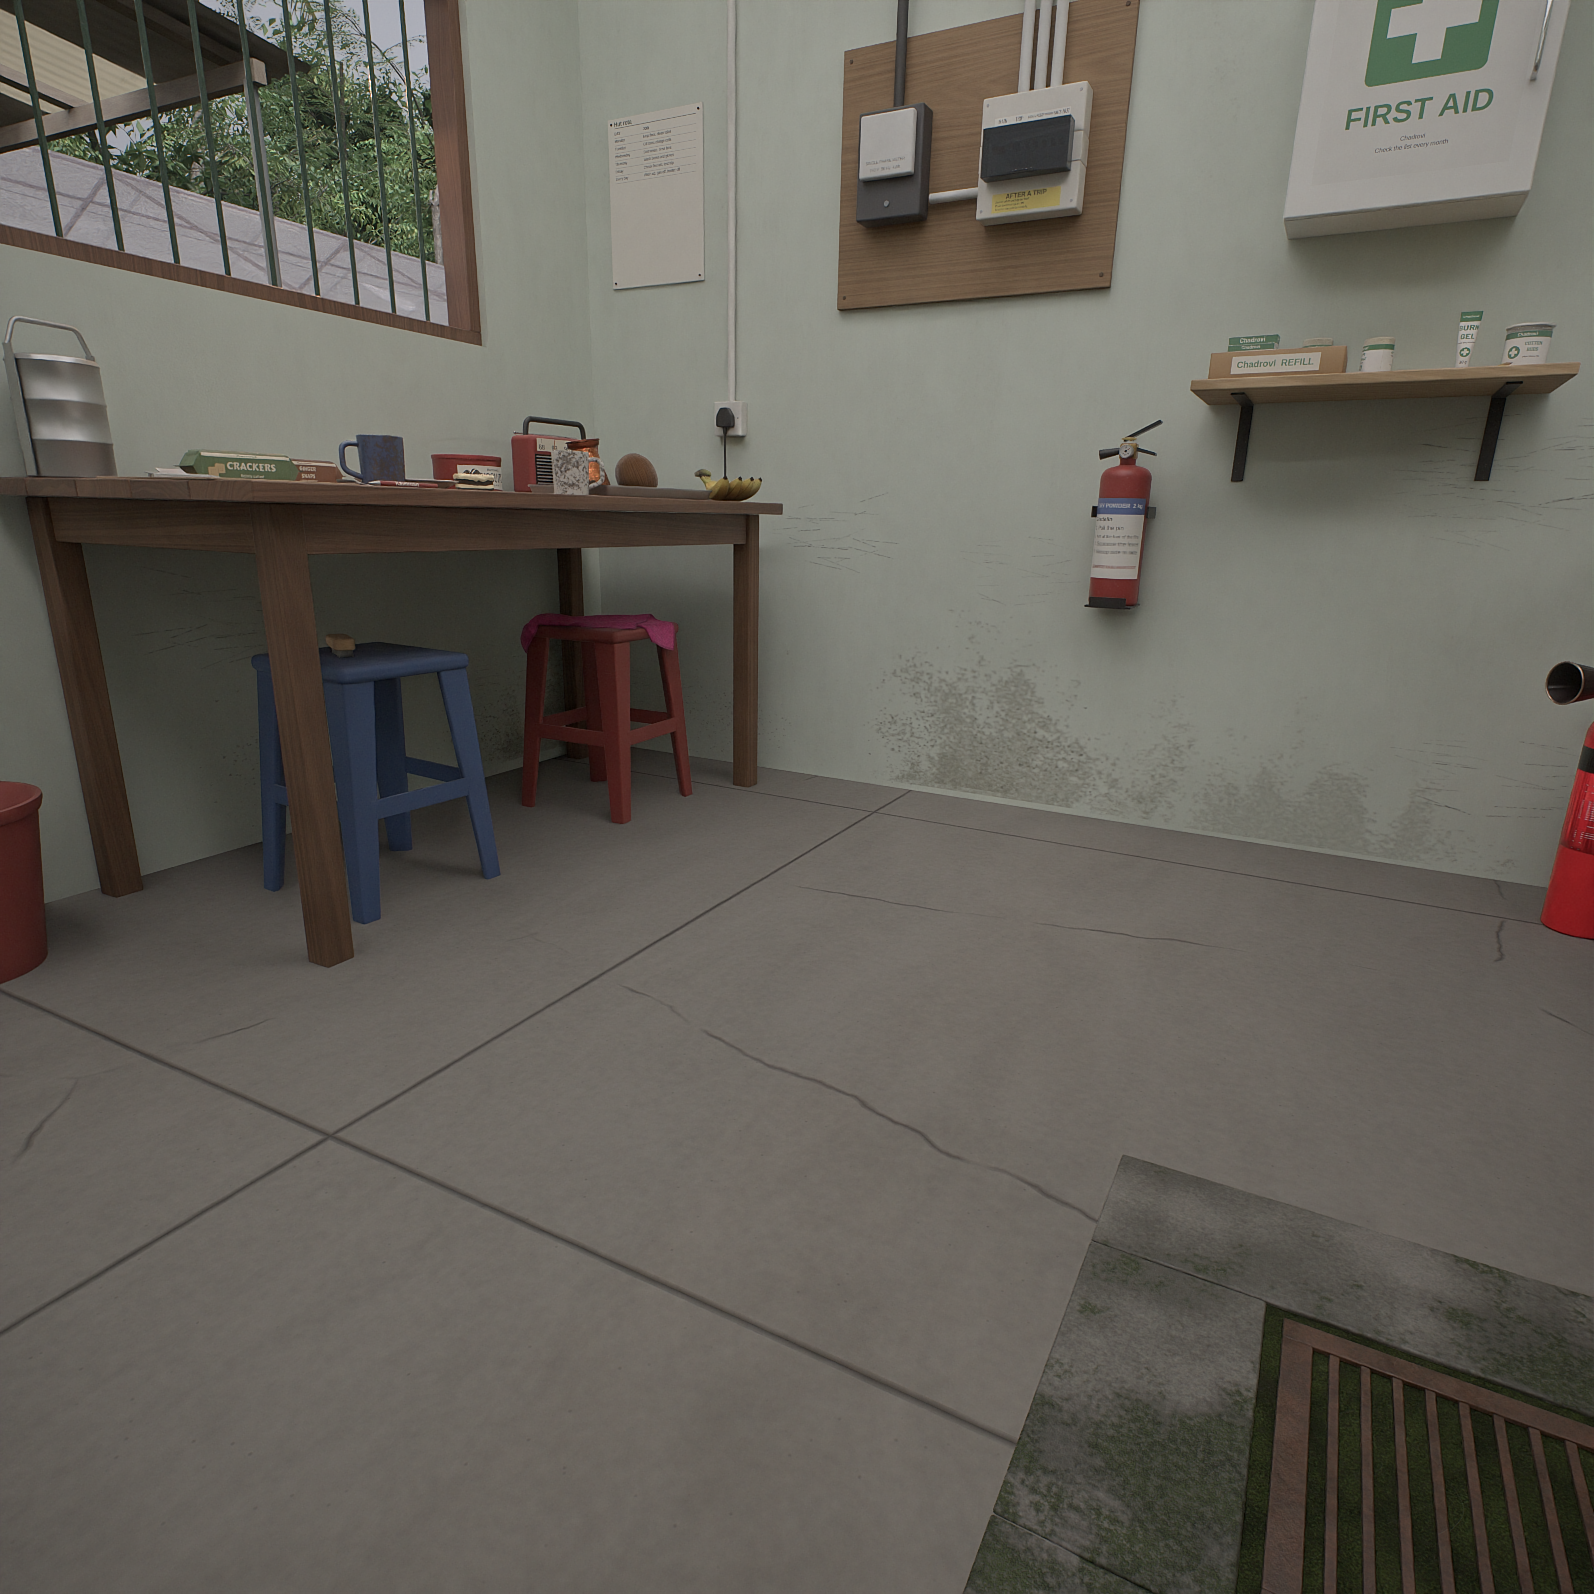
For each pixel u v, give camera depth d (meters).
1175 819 2.379
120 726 1.881
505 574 2.677
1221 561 2.200
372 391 2.243
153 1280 0.945
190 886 1.907
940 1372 0.860
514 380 2.605
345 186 2.175
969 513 2.438
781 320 2.549
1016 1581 0.692
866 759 2.734
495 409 2.563
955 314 2.343
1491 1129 1.227
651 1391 0.835
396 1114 1.206
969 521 2.443
